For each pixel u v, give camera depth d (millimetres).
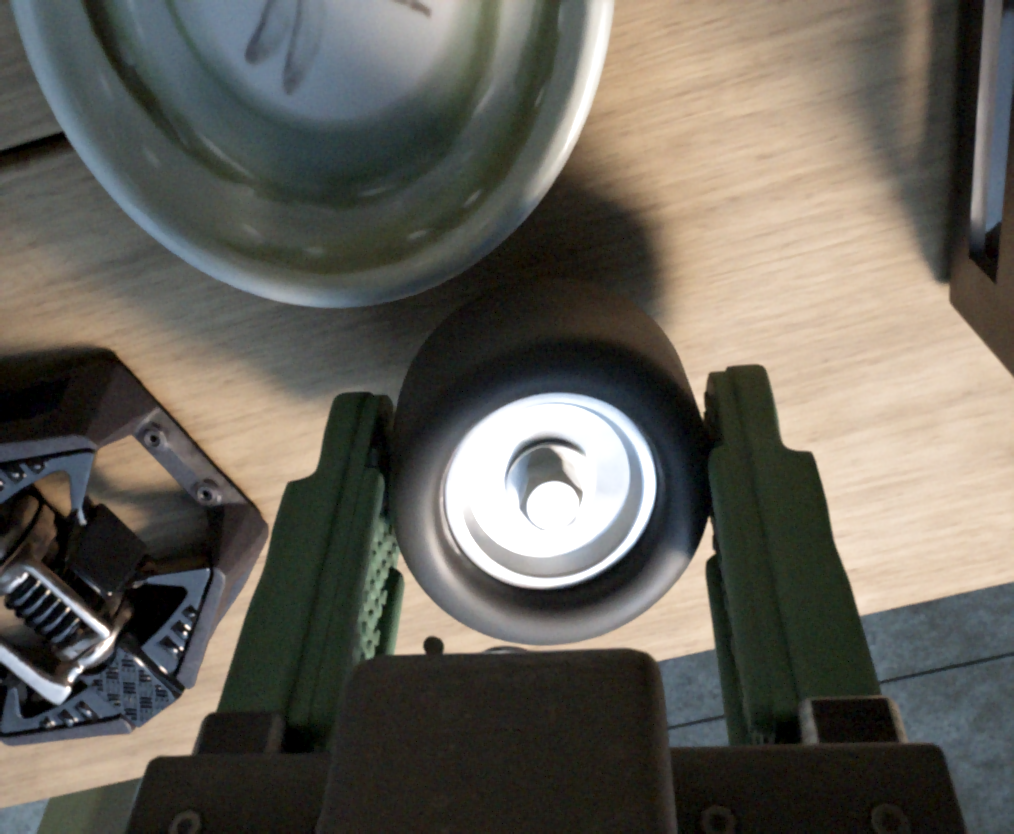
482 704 87
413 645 242
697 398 209
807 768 103
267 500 220
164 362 202
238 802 109
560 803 79
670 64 174
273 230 172
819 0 170
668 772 82
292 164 172
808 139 182
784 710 120
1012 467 220
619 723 84
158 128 164
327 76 166
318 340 200
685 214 188
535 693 87
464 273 193
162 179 164
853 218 190
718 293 197
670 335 201
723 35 172
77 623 211
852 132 181
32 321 196
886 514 225
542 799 80
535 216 188
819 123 180
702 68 175
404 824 80
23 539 204
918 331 202
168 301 195
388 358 202
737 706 148
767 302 198
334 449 169
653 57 174
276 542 154
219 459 214
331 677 134
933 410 212
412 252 170
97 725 228
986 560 233
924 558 232
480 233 165
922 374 207
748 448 155
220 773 112
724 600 162
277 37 163
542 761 82
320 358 202
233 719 128
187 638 226
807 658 124
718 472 154
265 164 171
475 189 168
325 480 162
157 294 194
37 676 213
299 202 173
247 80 166
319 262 171
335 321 198
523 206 162
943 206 189
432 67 165
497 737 84
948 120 180
